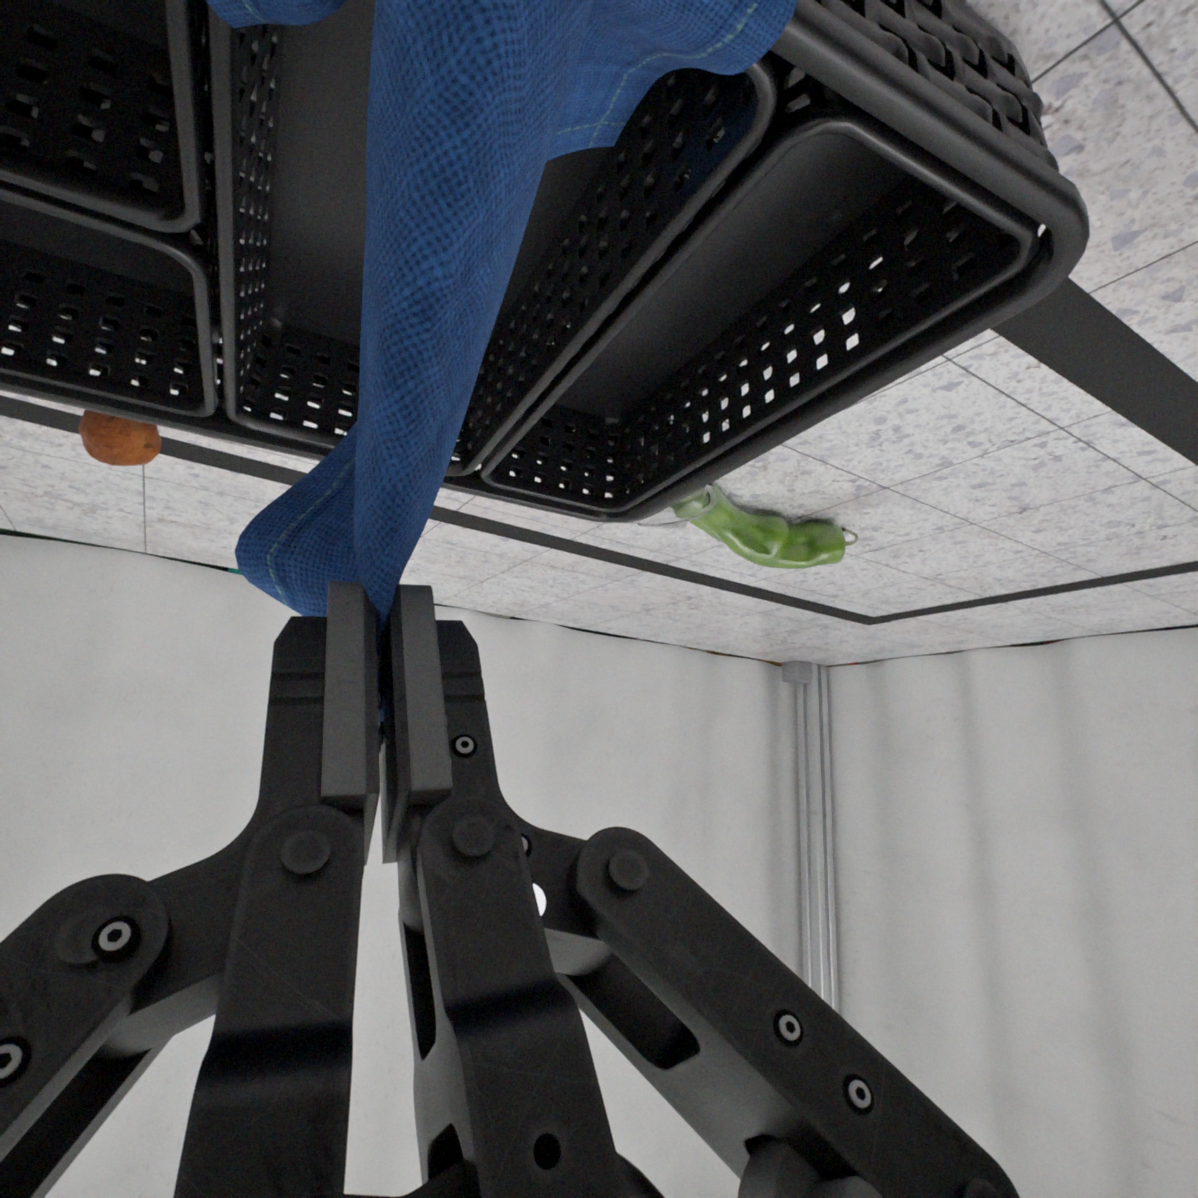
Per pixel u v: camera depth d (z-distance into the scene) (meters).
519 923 0.075
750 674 1.228
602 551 0.658
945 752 1.064
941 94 0.145
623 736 1.058
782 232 0.252
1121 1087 0.813
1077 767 0.910
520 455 0.376
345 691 0.089
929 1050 0.998
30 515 0.637
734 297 0.288
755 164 0.162
